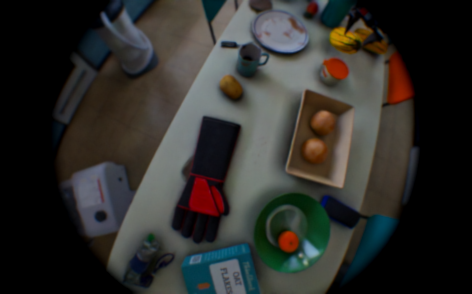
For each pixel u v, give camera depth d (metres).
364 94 0.633
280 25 0.670
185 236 0.472
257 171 0.545
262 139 0.568
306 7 0.716
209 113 0.577
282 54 0.645
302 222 0.509
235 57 0.630
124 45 1.082
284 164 0.555
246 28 0.663
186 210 0.497
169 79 1.405
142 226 0.489
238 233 0.502
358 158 0.574
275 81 0.617
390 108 1.484
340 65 0.574
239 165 0.546
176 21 1.543
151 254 0.427
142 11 1.521
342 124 0.572
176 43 1.486
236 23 0.666
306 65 0.641
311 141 0.532
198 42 1.500
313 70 0.639
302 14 0.703
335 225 0.521
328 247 0.505
